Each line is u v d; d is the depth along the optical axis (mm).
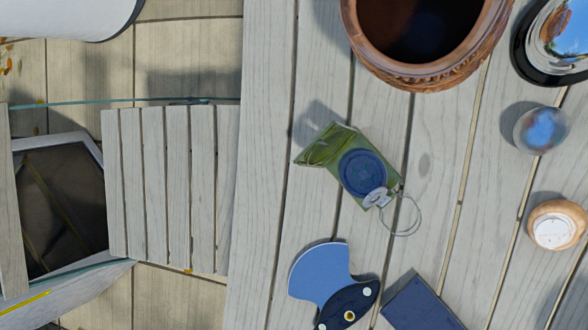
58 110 1588
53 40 1468
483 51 263
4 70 1662
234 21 1081
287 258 545
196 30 1158
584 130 298
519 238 361
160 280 1614
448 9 317
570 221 306
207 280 1494
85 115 1524
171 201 916
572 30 258
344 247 483
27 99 1658
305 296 536
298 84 449
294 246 533
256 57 463
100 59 1391
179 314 1620
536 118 292
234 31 1095
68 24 1126
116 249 1058
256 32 449
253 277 585
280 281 563
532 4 290
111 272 1500
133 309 1750
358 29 291
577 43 259
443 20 327
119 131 928
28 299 1118
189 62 1217
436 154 388
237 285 605
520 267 370
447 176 389
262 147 508
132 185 959
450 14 319
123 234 1028
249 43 460
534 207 342
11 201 873
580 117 297
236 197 555
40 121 1662
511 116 326
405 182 421
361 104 416
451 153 377
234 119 764
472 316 423
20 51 1581
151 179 924
